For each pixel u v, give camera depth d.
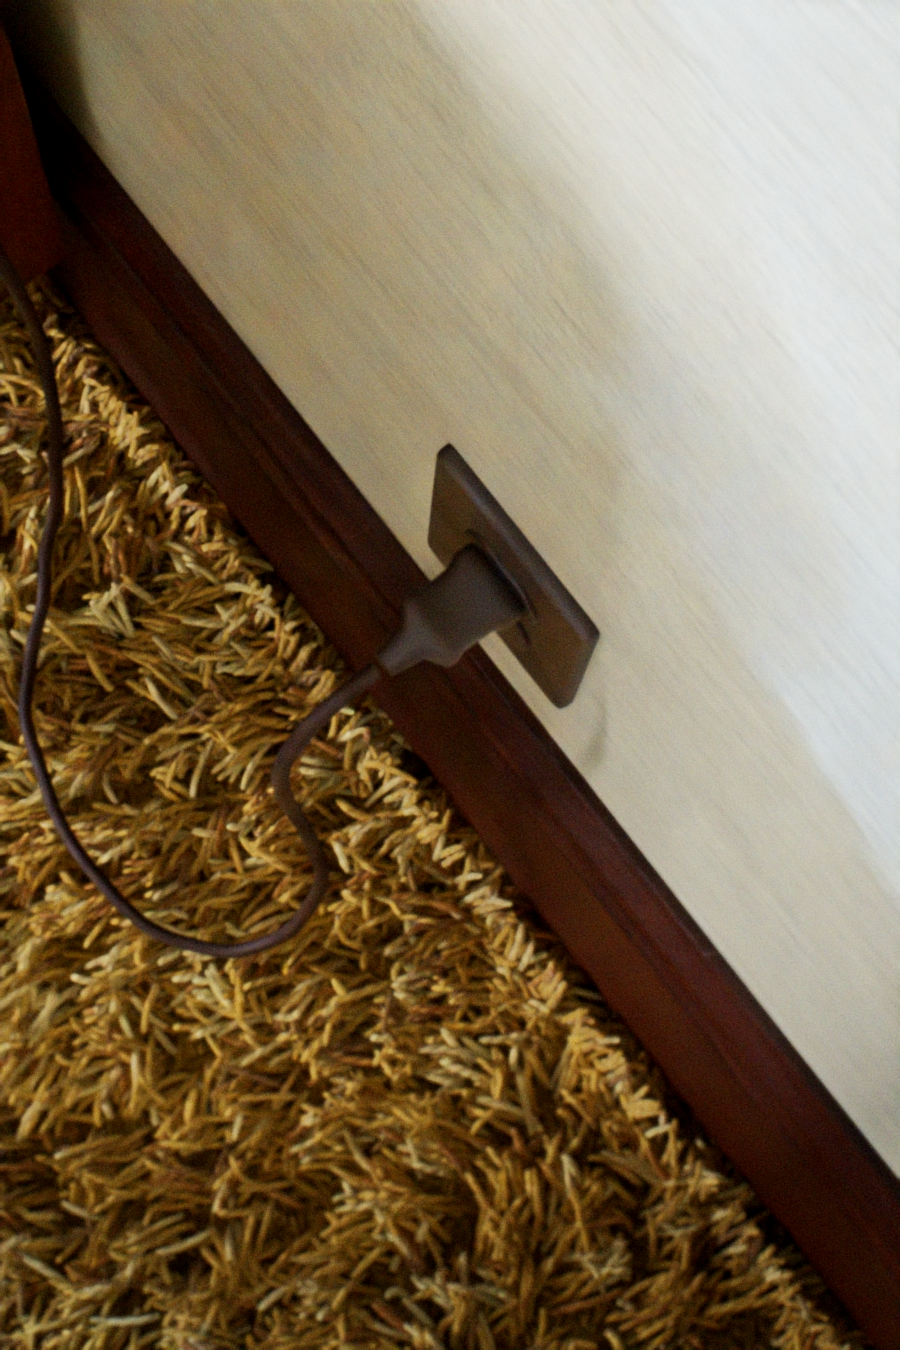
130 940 1.191
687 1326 1.137
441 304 0.754
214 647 1.220
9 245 1.057
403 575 1.032
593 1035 1.158
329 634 1.205
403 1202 1.149
